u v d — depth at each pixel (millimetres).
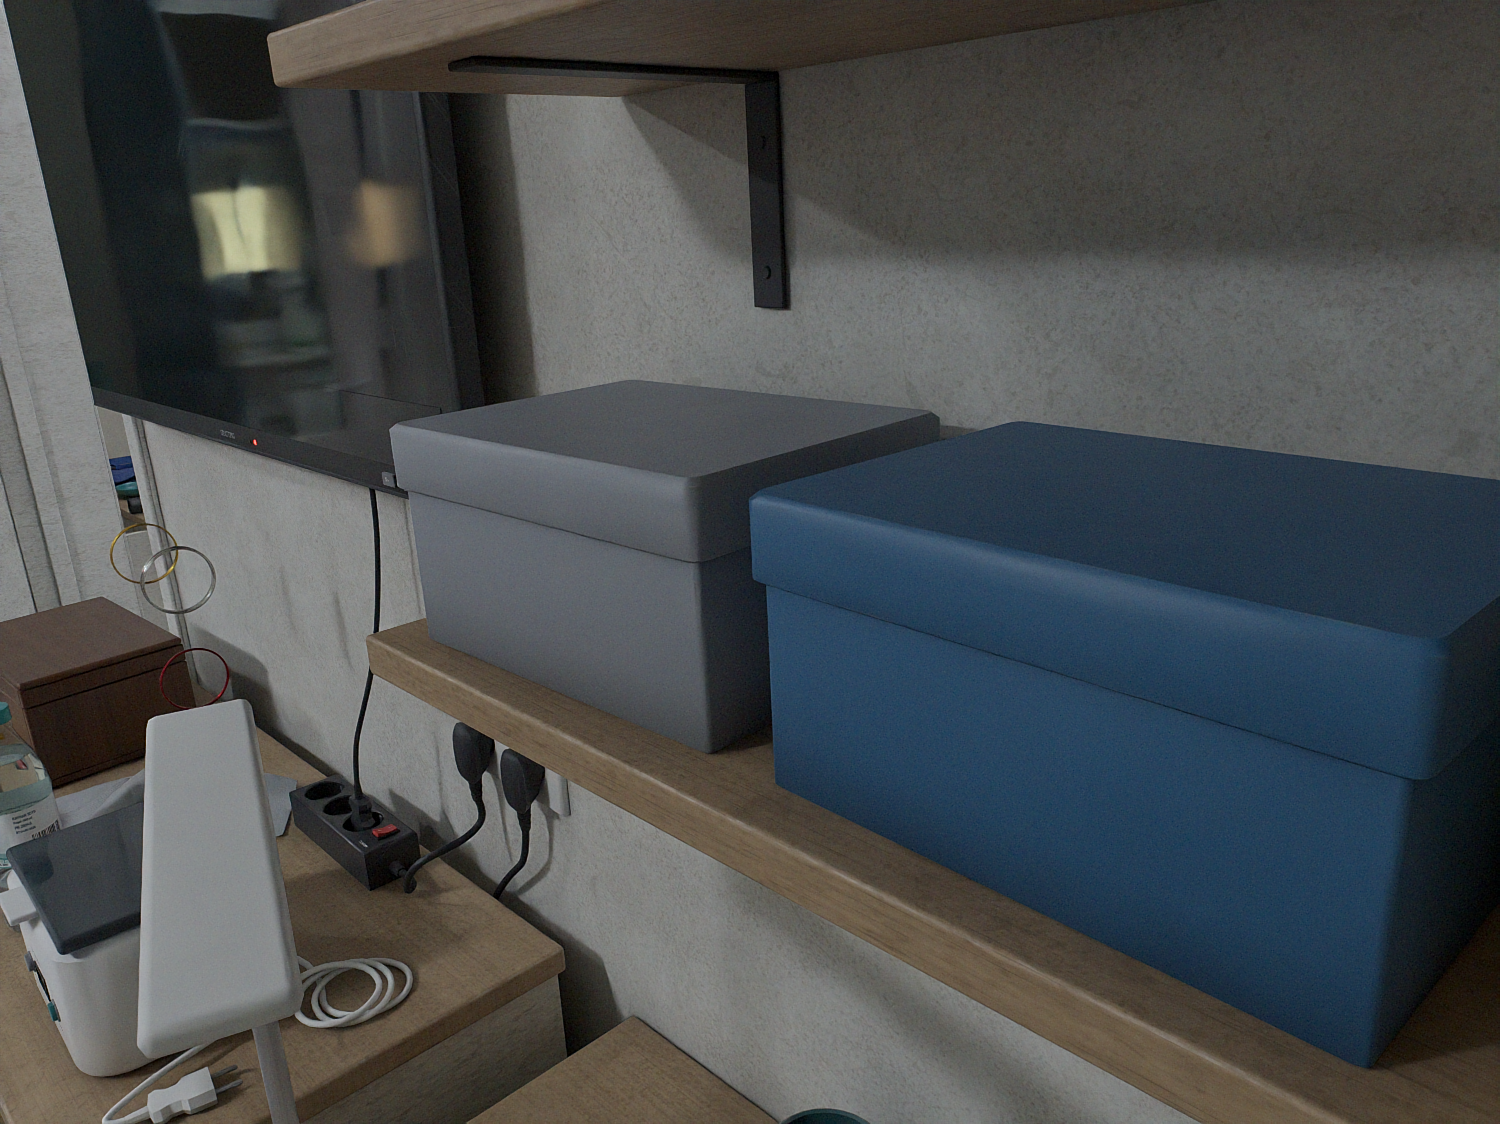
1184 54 461
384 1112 901
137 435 1591
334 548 1215
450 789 1156
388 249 848
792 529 412
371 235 862
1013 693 360
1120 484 411
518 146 800
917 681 390
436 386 848
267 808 548
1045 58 504
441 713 1126
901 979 728
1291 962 310
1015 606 345
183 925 457
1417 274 421
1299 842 300
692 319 714
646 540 478
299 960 957
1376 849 285
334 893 1084
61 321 2410
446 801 1170
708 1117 874
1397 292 427
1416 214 416
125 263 1291
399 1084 906
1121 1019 330
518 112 790
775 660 445
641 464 482
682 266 709
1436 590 293
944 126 549
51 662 1328
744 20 433
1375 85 415
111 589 2580
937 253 570
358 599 1203
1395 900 286
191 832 524
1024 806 368
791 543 415
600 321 783
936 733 390
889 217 586
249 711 652
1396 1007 307
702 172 675
